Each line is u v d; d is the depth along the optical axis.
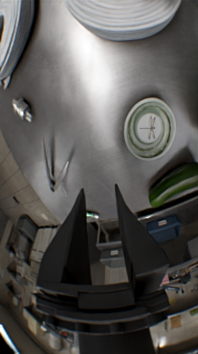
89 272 0.090
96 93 0.185
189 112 0.204
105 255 1.477
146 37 0.142
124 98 0.192
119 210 0.090
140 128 0.211
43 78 0.158
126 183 0.287
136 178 0.280
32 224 2.080
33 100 0.174
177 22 0.123
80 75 0.167
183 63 0.159
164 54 0.154
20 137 0.209
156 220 1.570
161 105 0.181
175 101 0.194
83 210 0.104
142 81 0.178
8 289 1.074
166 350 0.562
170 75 0.172
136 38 0.132
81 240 0.086
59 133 0.216
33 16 0.087
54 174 0.269
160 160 0.257
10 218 2.389
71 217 0.082
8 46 0.070
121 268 1.723
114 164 0.259
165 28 0.131
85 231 0.101
